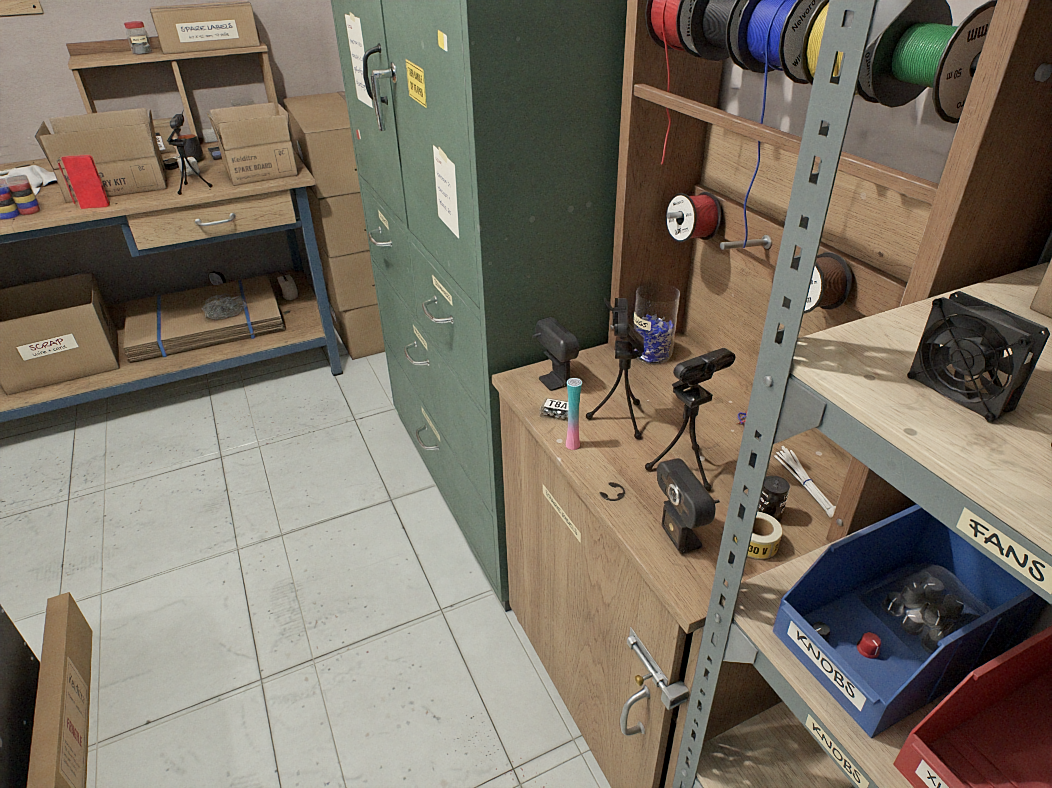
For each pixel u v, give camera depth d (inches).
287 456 102.20
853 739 29.89
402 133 65.11
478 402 65.30
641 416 54.14
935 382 25.17
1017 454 22.28
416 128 60.77
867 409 24.36
